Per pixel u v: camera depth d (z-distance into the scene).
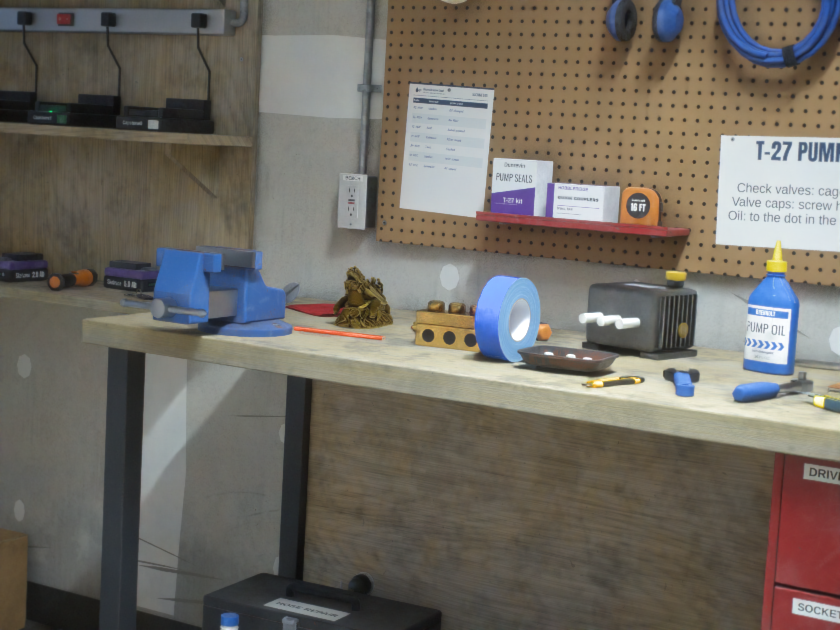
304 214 3.440
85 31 3.660
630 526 3.026
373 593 3.355
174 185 3.603
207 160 3.493
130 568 2.964
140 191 3.659
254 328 2.766
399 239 3.286
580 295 3.100
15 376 3.945
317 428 3.403
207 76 3.531
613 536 3.046
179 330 2.794
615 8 2.904
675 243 2.962
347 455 3.366
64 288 3.527
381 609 3.035
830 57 2.783
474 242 3.191
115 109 3.615
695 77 2.918
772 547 2.265
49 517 3.916
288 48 3.432
